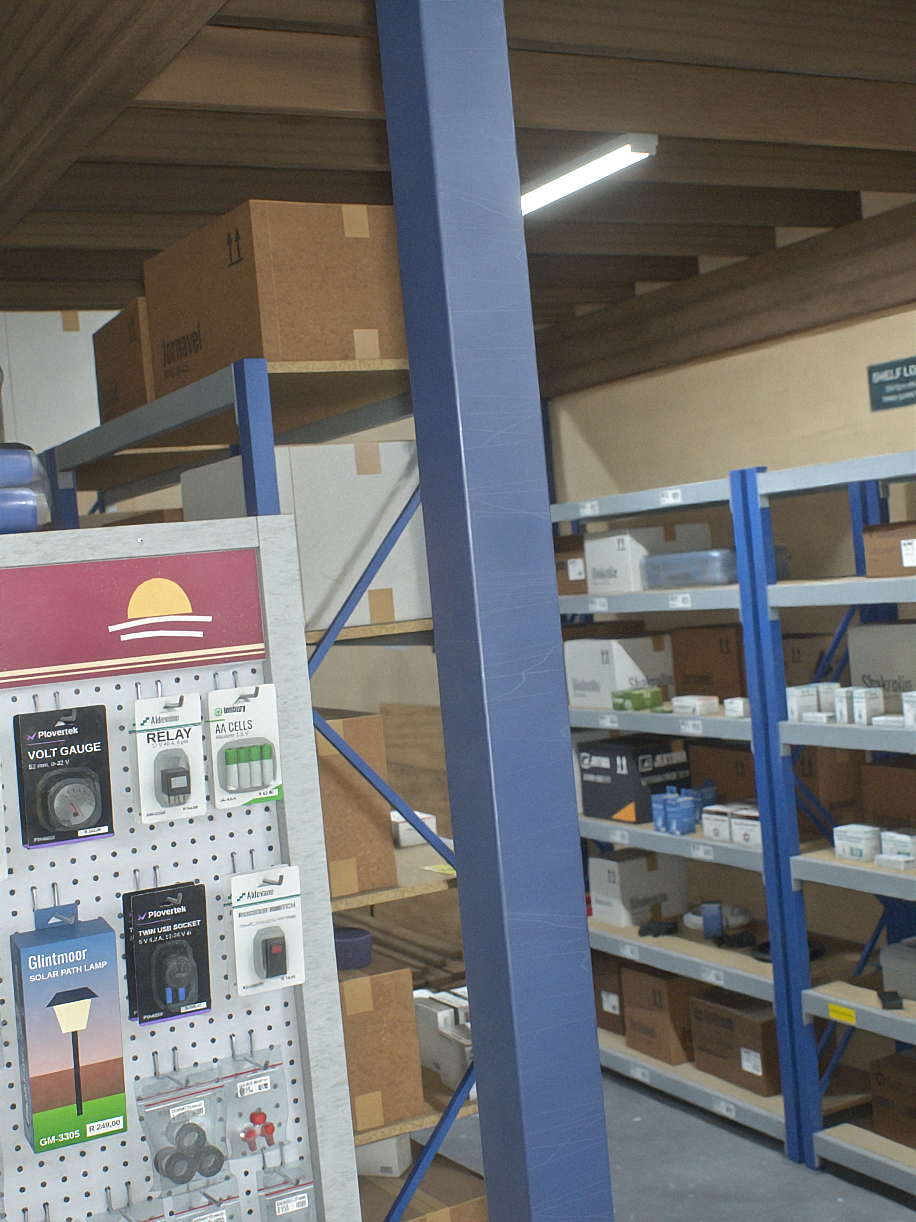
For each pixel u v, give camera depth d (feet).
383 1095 8.925
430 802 26.157
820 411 17.352
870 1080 16.819
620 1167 16.108
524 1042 4.236
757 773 15.737
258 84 10.447
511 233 4.274
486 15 4.254
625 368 19.965
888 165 14.727
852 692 14.698
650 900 18.975
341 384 9.458
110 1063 6.063
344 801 8.893
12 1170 6.102
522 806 4.249
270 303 8.789
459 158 4.206
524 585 4.268
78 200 12.651
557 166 13.036
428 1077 9.697
